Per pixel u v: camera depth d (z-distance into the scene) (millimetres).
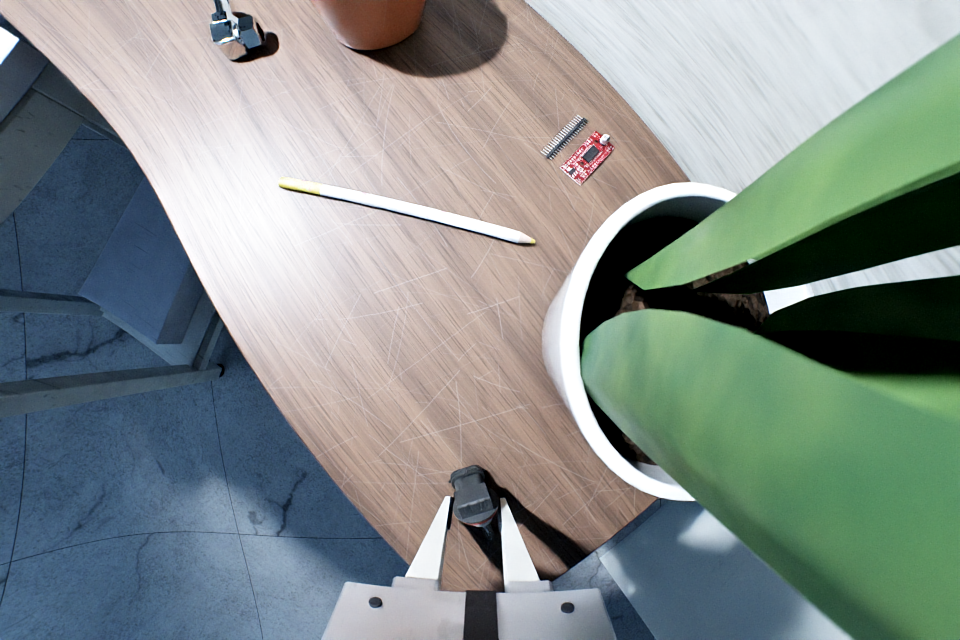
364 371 283
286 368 278
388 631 134
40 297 674
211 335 825
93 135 941
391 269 287
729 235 94
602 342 138
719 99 239
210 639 912
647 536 958
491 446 288
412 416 284
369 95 290
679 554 814
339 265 284
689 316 69
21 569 887
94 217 932
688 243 123
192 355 807
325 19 246
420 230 290
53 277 917
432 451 284
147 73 275
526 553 209
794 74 184
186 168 276
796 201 65
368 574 962
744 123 234
